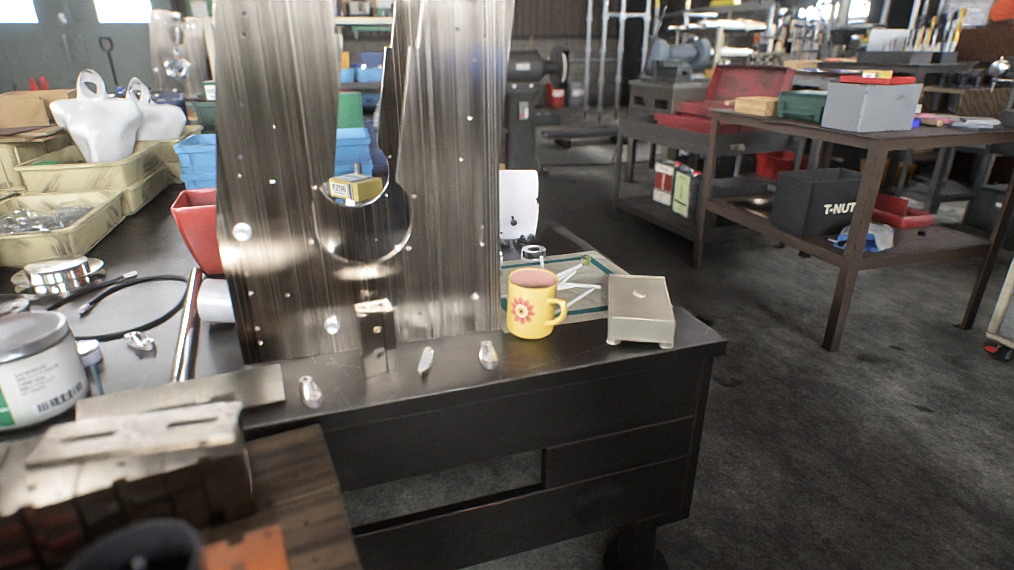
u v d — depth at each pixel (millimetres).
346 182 1730
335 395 845
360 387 865
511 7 839
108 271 1326
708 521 1422
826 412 1836
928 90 3502
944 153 3452
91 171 1691
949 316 2470
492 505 982
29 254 1340
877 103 1956
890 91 1950
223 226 842
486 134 898
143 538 409
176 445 609
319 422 806
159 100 2813
